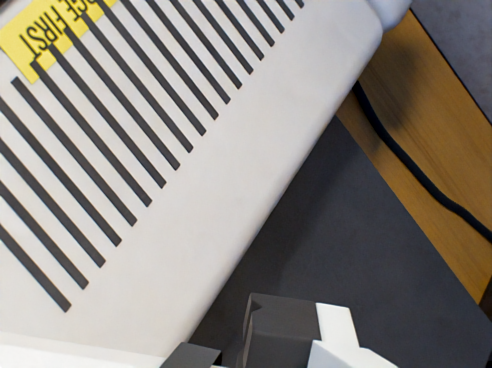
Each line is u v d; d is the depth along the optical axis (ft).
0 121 1.332
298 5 1.806
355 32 1.893
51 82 1.401
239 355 0.555
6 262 1.278
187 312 1.444
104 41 1.485
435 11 2.628
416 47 2.620
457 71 2.699
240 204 1.572
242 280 1.790
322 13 1.845
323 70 1.799
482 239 2.565
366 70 2.452
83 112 1.425
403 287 2.073
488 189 2.648
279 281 1.848
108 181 1.419
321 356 0.489
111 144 1.441
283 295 1.845
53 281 1.315
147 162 1.472
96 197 1.397
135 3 1.550
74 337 1.311
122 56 1.502
